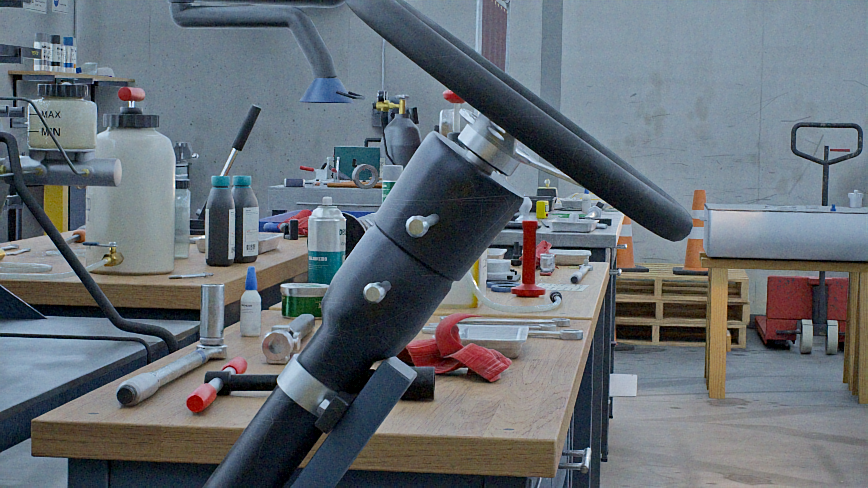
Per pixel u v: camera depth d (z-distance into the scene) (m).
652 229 1.511
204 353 2.431
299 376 1.613
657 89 11.141
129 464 2.010
